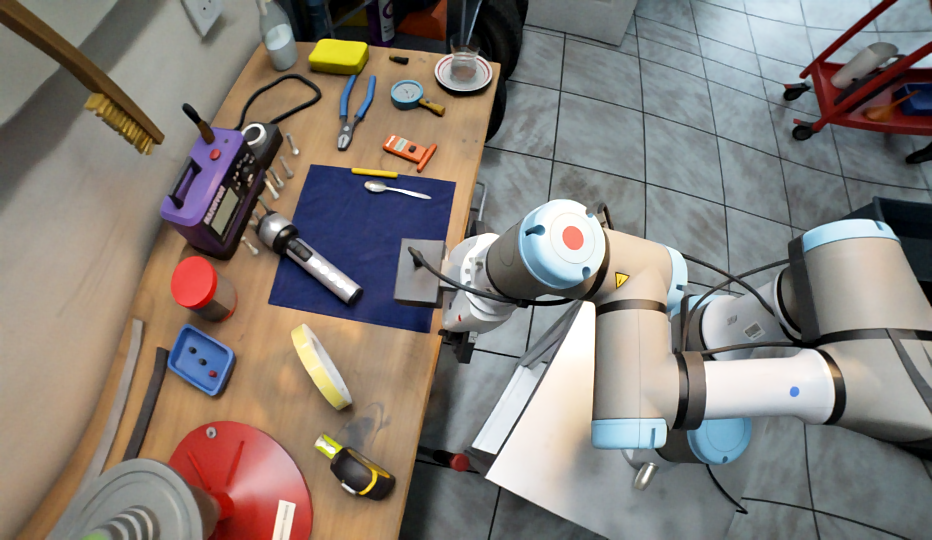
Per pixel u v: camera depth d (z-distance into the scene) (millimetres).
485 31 1411
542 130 1832
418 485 1332
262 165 723
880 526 1287
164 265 676
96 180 528
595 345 358
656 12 2218
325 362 608
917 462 1366
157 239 694
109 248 580
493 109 1381
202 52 693
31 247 457
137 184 619
